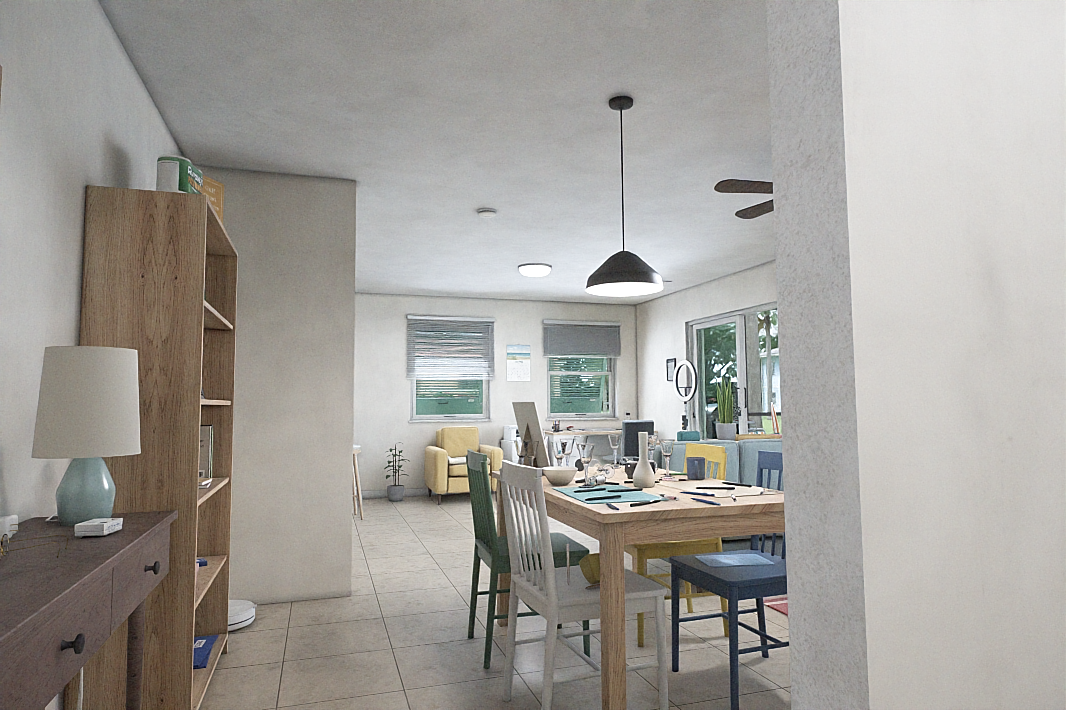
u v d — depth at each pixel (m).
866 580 0.680
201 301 2.192
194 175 2.554
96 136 2.207
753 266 6.569
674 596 2.701
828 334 0.732
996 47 0.797
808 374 0.761
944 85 0.766
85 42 2.092
